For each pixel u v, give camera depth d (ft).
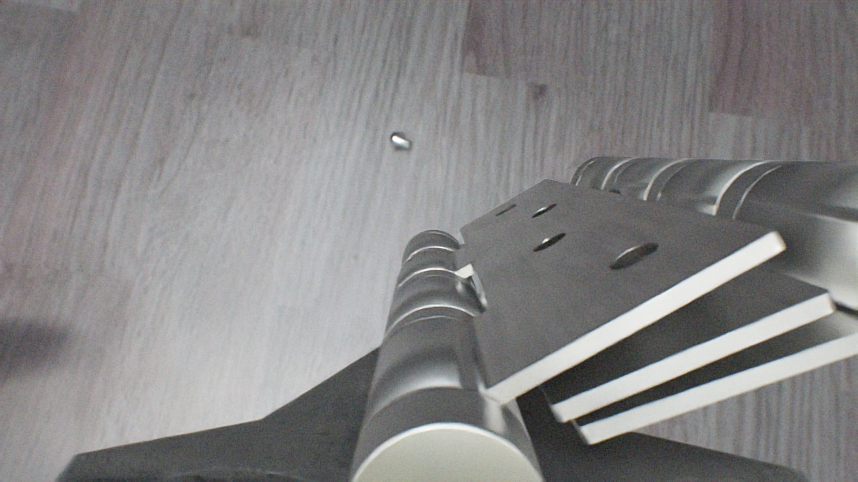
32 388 1.183
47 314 1.218
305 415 0.309
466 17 1.423
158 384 1.195
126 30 1.378
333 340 1.229
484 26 1.419
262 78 1.363
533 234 0.432
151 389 1.192
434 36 1.407
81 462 0.260
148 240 1.263
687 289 0.223
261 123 1.337
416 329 0.307
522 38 1.415
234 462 0.261
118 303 1.230
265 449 0.271
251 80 1.361
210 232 1.273
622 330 0.224
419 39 1.403
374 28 1.406
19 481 1.142
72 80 1.343
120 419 1.176
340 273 1.263
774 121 1.390
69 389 1.186
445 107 1.365
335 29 1.401
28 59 1.351
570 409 0.228
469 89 1.378
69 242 1.256
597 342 0.225
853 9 1.472
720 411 1.227
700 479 0.255
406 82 1.376
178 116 1.333
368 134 1.341
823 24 1.458
